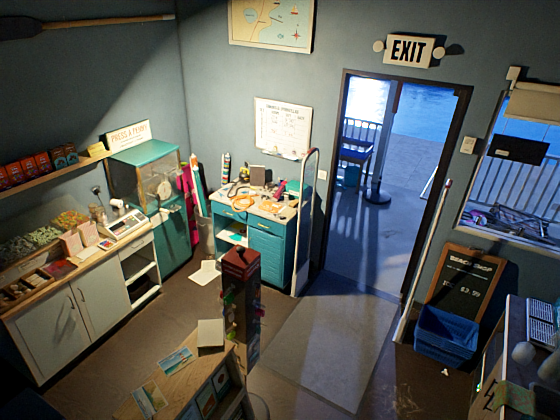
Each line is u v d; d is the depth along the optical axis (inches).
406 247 172.97
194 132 156.75
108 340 123.87
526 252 110.08
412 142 307.22
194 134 157.30
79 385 109.98
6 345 100.76
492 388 87.06
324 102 120.58
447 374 115.82
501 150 101.58
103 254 110.16
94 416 102.38
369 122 212.45
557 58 86.09
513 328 88.24
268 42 120.02
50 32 98.85
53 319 101.89
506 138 99.63
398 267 160.50
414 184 242.08
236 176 156.21
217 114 145.79
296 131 130.48
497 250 114.24
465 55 94.97
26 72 96.67
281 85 125.64
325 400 108.15
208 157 159.43
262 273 143.63
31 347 98.46
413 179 248.31
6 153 98.28
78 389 108.91
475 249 117.68
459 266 120.61
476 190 237.49
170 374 64.97
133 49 122.61
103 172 126.74
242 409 78.79
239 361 84.91
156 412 59.22
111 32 114.03
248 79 131.15
